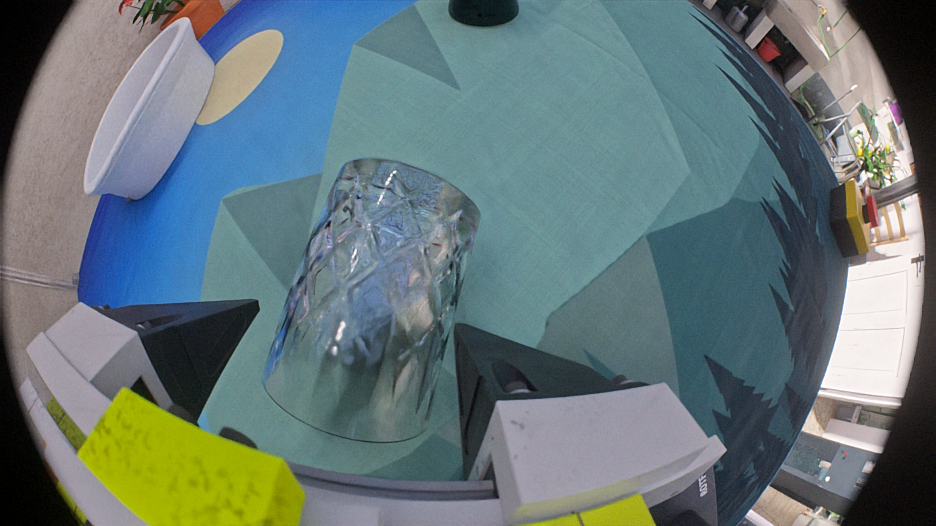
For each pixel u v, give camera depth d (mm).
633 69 175
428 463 145
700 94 169
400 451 147
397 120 177
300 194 174
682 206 157
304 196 173
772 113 163
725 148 161
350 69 188
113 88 258
